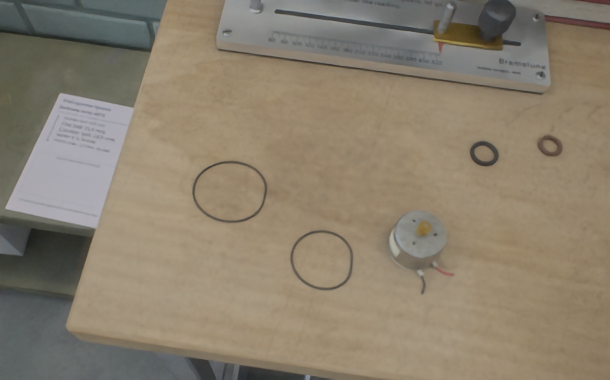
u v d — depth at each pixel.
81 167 0.809
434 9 0.441
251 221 0.368
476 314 0.347
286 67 0.426
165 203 0.372
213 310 0.341
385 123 0.407
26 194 0.787
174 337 0.333
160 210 0.369
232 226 0.366
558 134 0.408
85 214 0.777
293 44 0.420
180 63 0.423
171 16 0.443
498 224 0.374
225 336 0.335
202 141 0.394
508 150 0.401
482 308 0.349
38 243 1.165
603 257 0.367
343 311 0.344
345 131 0.402
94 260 0.352
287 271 0.354
